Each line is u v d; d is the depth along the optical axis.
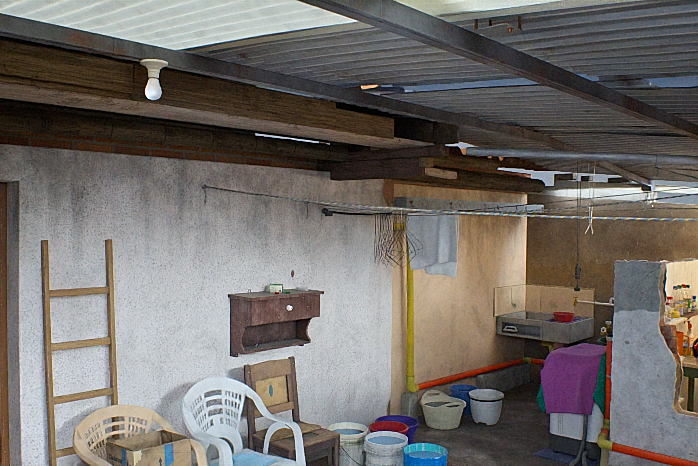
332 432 4.289
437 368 6.427
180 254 4.149
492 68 2.680
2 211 3.538
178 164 4.122
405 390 6.072
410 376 5.971
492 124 4.118
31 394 3.488
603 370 4.896
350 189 5.261
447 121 3.739
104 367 3.793
